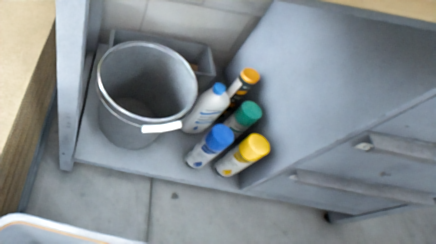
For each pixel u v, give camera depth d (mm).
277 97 681
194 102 691
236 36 995
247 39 897
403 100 361
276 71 704
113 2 1028
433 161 401
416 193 541
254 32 856
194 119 821
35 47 708
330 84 509
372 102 411
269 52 752
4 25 763
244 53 904
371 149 421
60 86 549
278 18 729
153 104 930
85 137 899
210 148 697
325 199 689
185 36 1065
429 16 222
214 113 777
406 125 390
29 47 708
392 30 393
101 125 886
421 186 520
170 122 659
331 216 816
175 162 836
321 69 540
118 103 972
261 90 763
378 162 490
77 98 570
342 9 284
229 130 676
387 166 493
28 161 808
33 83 690
